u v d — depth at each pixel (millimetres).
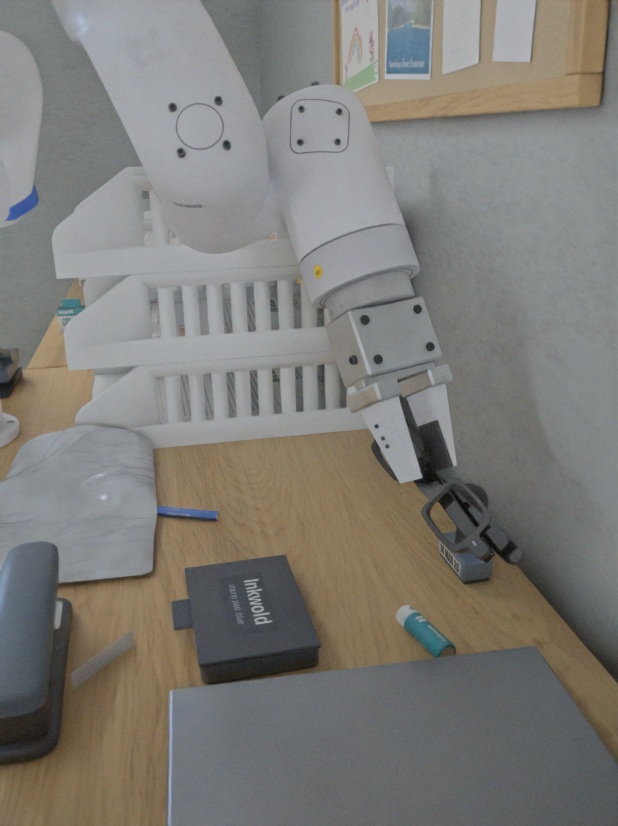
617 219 455
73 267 741
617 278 460
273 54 1620
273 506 685
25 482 699
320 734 392
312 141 487
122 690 460
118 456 744
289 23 1414
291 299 794
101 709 445
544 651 485
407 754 378
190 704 415
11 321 1900
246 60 1811
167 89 435
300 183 492
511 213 591
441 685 425
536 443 583
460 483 475
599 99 456
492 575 570
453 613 526
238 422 826
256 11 1781
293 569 584
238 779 366
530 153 553
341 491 710
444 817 342
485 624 513
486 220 637
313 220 490
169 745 388
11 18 1693
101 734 426
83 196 1839
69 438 753
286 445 818
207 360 799
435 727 395
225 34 1785
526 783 359
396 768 370
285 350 810
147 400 800
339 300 496
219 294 778
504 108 547
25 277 1873
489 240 635
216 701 417
